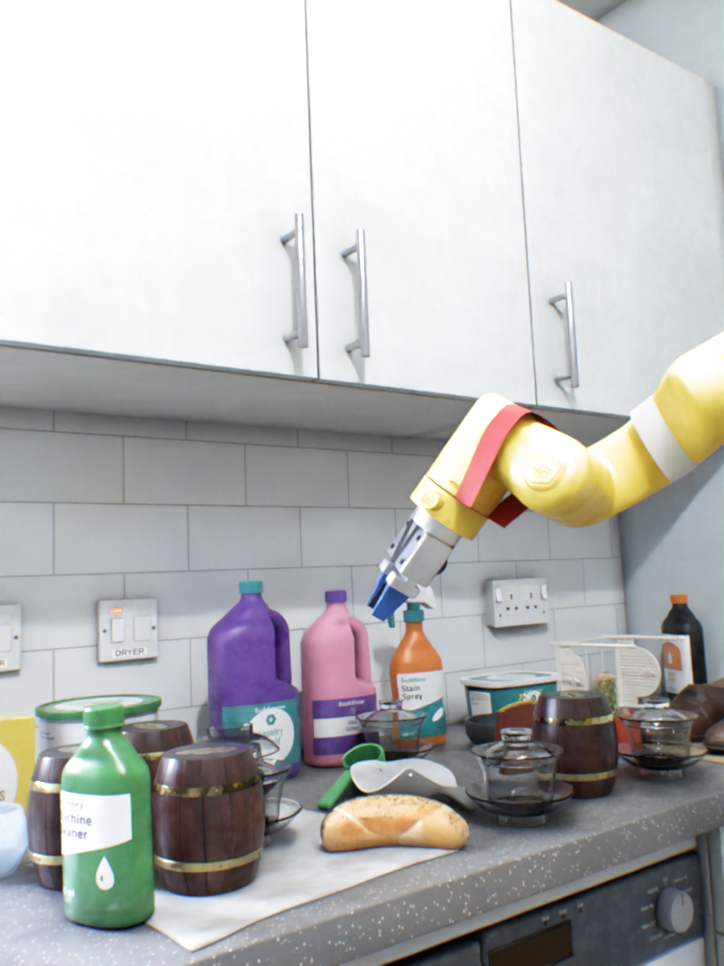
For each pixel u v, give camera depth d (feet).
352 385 3.793
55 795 2.582
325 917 2.295
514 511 2.741
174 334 3.269
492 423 2.683
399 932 2.413
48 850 2.567
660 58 5.495
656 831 3.115
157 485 4.281
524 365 4.403
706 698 4.456
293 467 4.763
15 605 3.787
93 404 3.932
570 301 4.459
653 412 2.703
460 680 4.918
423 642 4.563
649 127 5.329
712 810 3.326
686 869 3.533
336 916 2.303
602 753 3.360
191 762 2.513
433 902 2.494
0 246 2.925
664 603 6.048
